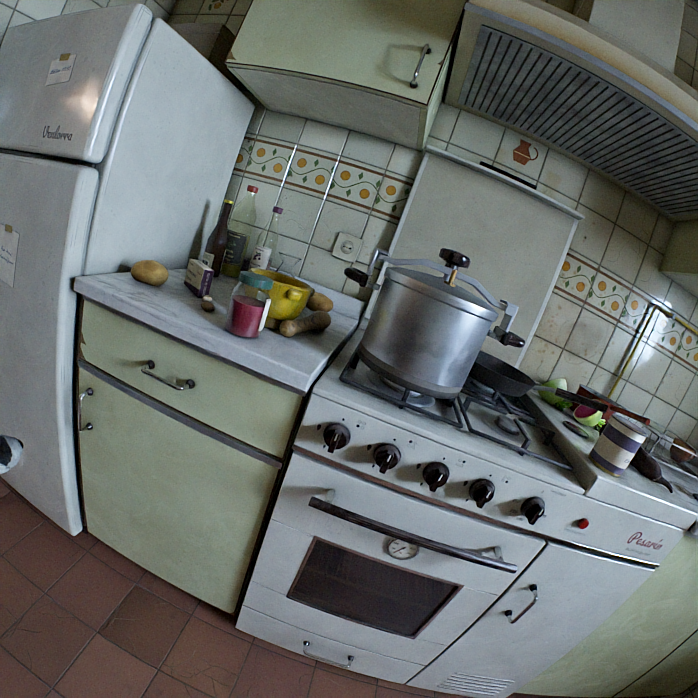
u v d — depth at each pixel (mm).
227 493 662
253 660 769
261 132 984
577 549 562
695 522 499
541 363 1039
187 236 929
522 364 1052
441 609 644
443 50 578
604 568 556
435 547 535
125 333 602
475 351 589
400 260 616
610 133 610
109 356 625
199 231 978
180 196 817
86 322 615
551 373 1043
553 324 1000
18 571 668
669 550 524
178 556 760
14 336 636
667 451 906
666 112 429
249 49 637
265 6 596
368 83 629
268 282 562
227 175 981
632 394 1004
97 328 613
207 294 721
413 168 948
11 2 393
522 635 641
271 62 641
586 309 967
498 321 998
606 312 954
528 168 885
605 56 418
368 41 597
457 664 703
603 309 953
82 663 558
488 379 802
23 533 777
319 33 605
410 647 702
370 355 613
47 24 412
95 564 829
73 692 483
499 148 885
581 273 939
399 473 569
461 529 577
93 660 579
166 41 498
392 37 586
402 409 591
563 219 889
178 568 777
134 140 578
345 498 597
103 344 620
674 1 433
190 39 698
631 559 542
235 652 773
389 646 712
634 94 443
